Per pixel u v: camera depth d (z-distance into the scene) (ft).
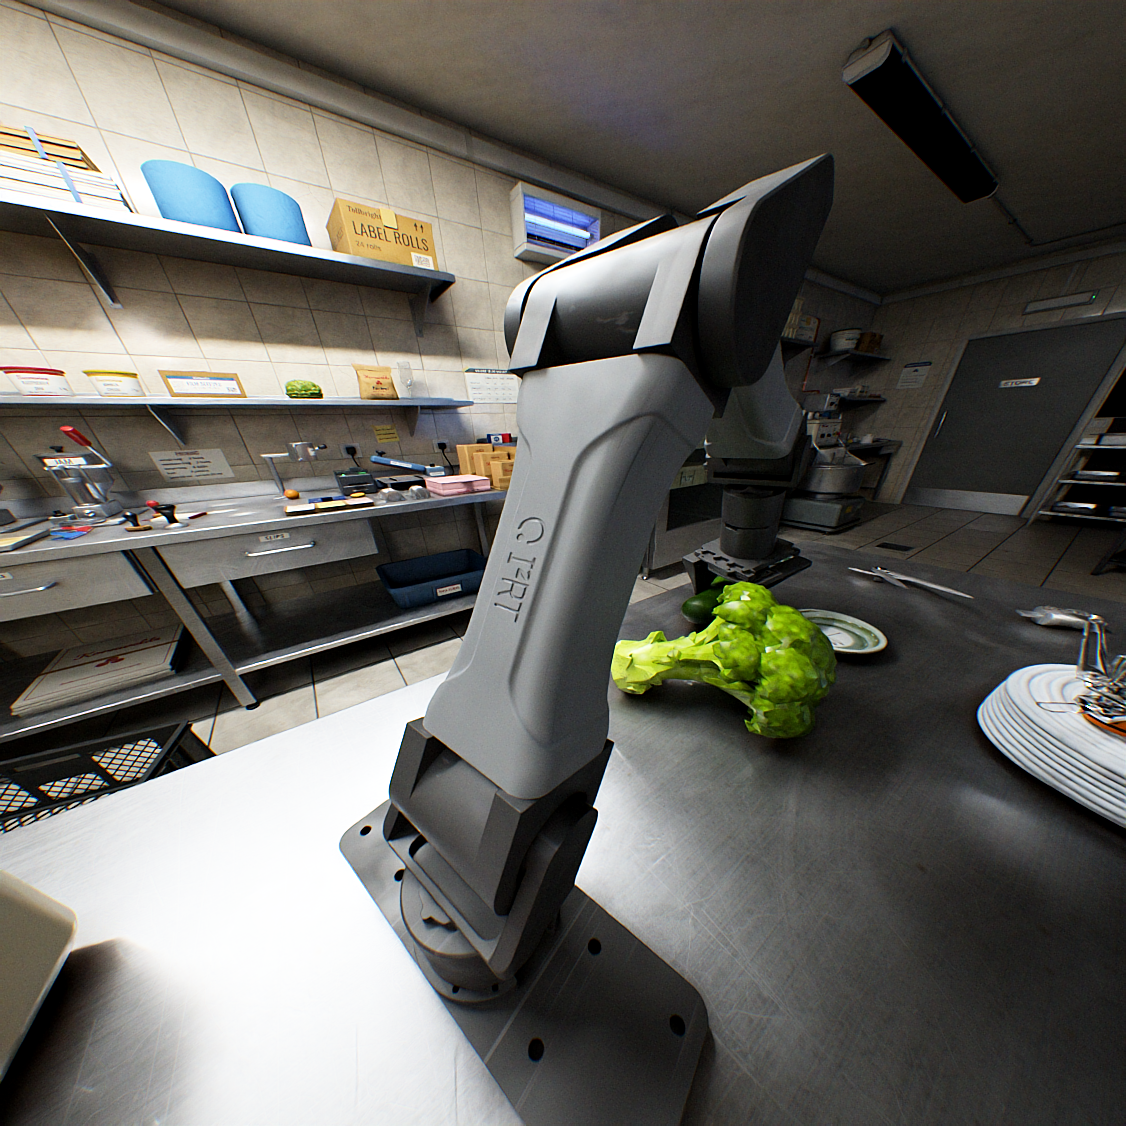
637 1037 0.484
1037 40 4.143
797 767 0.883
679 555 7.665
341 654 5.514
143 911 0.653
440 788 0.471
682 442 0.465
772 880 0.667
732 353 0.377
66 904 0.666
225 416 4.865
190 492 4.905
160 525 3.655
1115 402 9.601
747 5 3.700
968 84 4.666
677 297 0.349
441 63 4.181
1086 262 9.328
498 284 6.033
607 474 0.397
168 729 3.408
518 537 0.445
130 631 5.176
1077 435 10.239
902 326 12.273
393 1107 0.455
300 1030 0.516
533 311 0.459
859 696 1.102
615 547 0.443
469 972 0.480
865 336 11.436
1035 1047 0.483
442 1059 0.488
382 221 4.318
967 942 0.581
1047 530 10.220
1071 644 1.315
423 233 4.588
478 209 5.498
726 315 0.348
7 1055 0.458
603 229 6.609
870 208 7.352
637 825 0.767
